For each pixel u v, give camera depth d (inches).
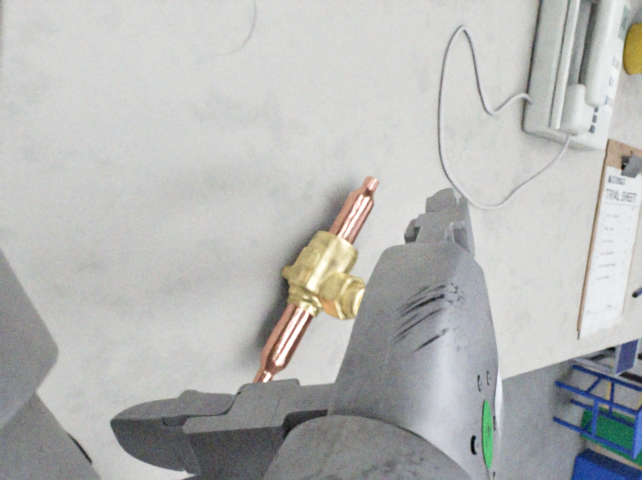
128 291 10.27
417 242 6.59
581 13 19.94
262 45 11.53
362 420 3.92
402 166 15.79
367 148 14.53
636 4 27.26
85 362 9.91
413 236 7.42
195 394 6.22
